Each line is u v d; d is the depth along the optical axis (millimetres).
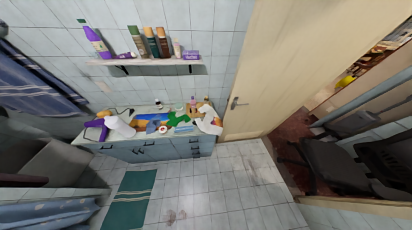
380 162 955
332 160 1041
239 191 1189
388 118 1248
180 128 798
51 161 1011
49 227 671
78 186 1181
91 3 475
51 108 825
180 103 970
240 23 591
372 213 617
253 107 952
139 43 542
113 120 592
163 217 1023
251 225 1000
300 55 595
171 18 544
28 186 659
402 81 1112
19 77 635
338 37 543
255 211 1072
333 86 3057
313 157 1075
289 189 1216
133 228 962
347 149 1392
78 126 1204
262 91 795
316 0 411
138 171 1299
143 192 1154
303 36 514
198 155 1313
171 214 1039
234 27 603
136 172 1291
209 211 1063
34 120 1048
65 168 1115
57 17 499
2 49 550
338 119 1693
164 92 934
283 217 1046
